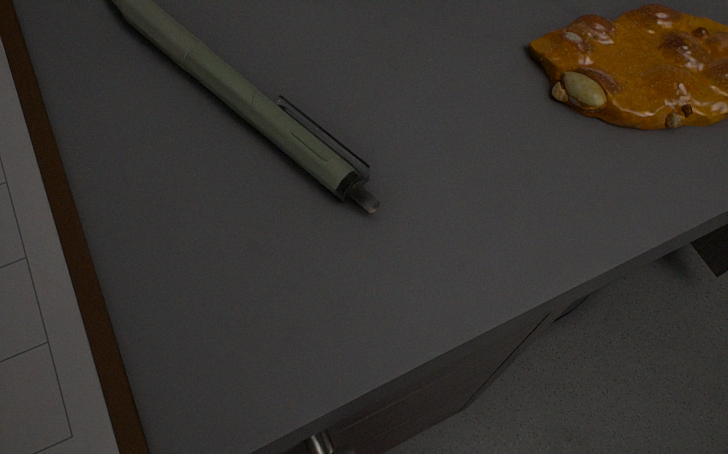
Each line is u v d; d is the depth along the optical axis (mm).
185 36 228
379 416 497
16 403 186
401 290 201
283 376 191
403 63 236
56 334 194
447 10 246
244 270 205
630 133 222
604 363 1081
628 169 217
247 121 222
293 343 195
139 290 203
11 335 194
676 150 219
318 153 209
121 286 204
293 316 198
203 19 246
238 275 204
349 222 211
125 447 181
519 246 206
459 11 245
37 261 203
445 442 1035
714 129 222
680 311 1115
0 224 209
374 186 216
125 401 186
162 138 225
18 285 200
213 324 198
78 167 221
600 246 206
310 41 241
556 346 1094
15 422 184
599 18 230
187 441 184
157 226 212
